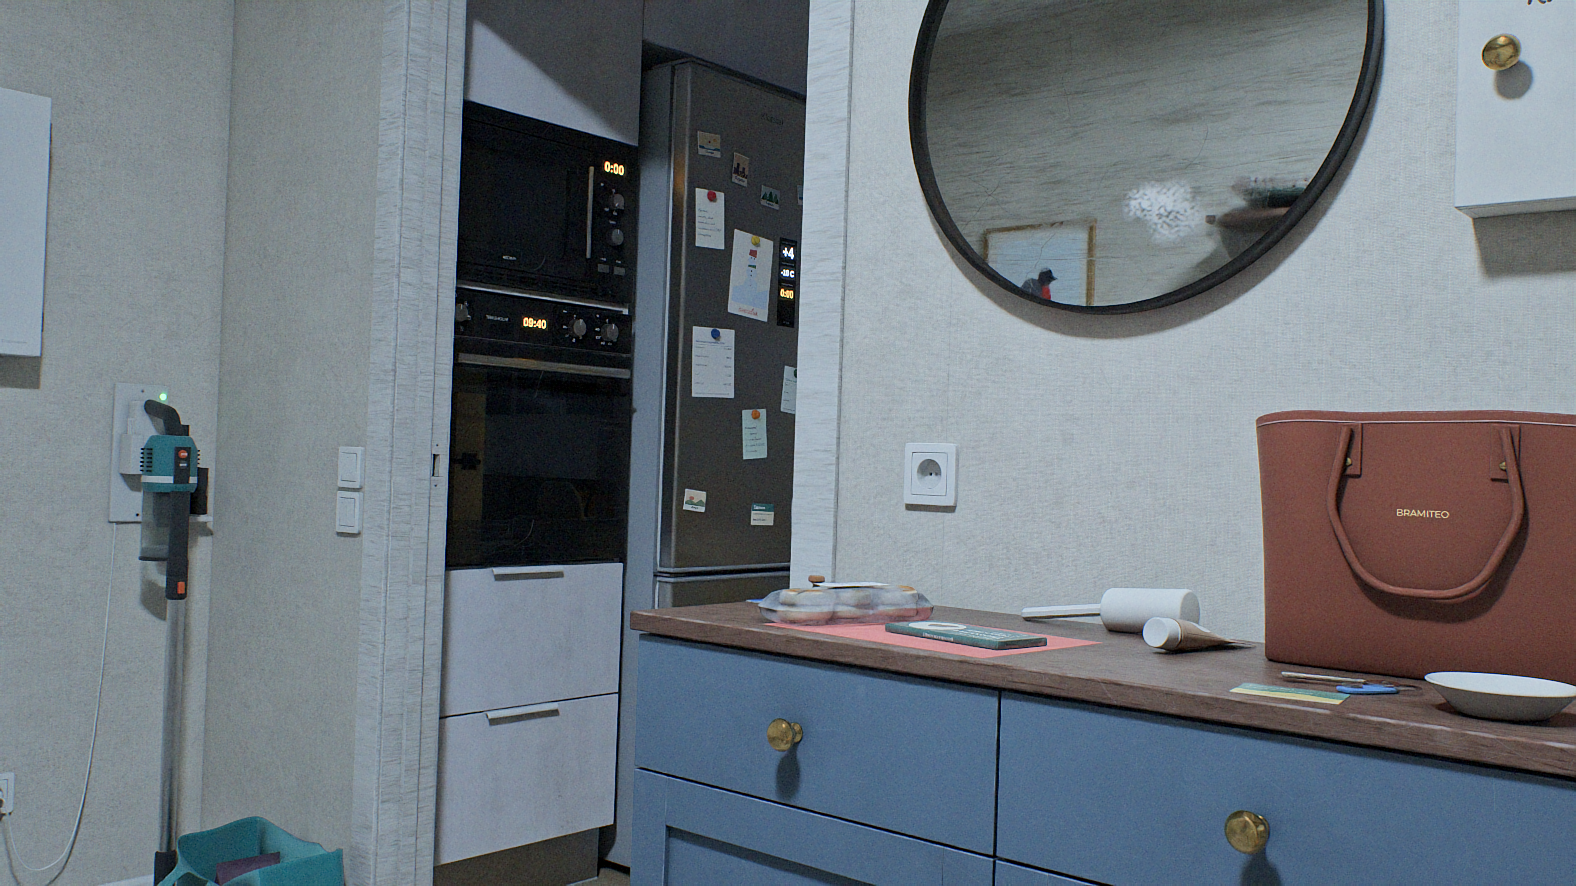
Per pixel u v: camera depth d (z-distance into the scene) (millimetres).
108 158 2901
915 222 1827
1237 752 1103
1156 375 1592
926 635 1403
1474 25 1318
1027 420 1703
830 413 1898
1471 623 1197
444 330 2701
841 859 1366
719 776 1479
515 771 3030
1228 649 1406
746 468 3428
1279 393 1496
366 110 2726
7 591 2764
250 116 3038
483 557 2951
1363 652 1255
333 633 2739
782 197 3516
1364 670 1258
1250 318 1520
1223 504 1533
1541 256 1331
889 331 1849
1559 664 1160
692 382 3275
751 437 3439
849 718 1365
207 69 3062
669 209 3299
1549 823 955
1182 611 1463
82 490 2872
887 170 1861
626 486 3352
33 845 2809
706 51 3455
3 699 2762
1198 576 1549
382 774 2610
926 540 1797
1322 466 1276
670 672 1535
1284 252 1497
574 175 3130
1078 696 1191
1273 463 1313
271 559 2909
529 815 3062
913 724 1314
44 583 2817
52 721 2834
